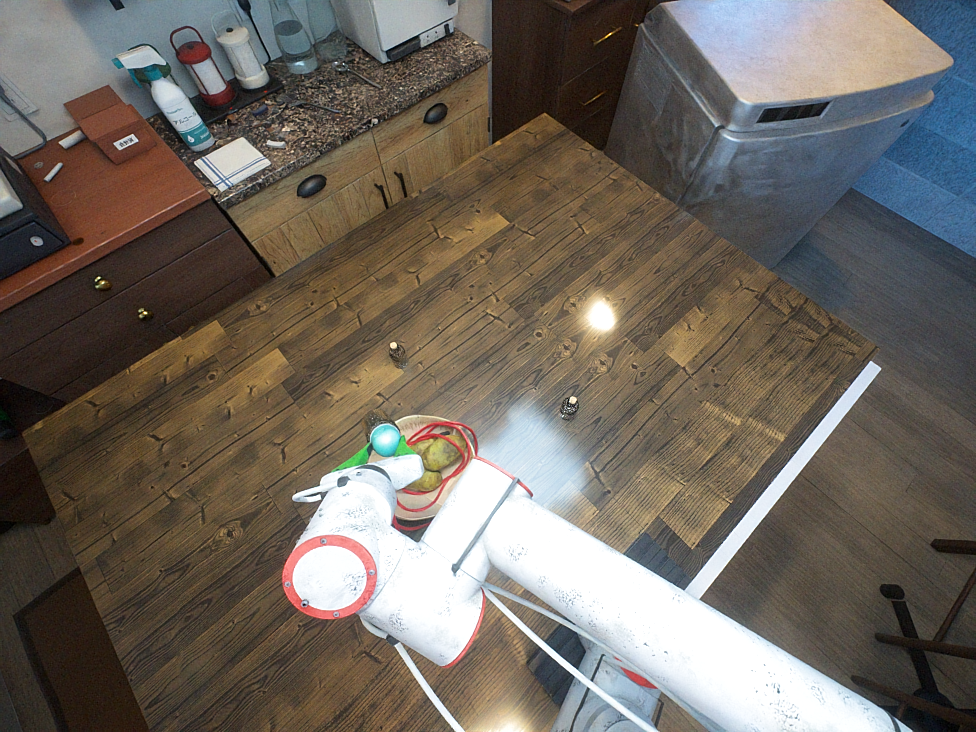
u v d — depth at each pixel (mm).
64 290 1024
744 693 323
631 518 954
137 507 959
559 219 1329
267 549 924
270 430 1036
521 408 1064
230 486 980
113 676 1411
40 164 1103
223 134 1231
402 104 1308
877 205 2329
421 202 1356
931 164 2079
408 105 1325
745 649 340
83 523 944
